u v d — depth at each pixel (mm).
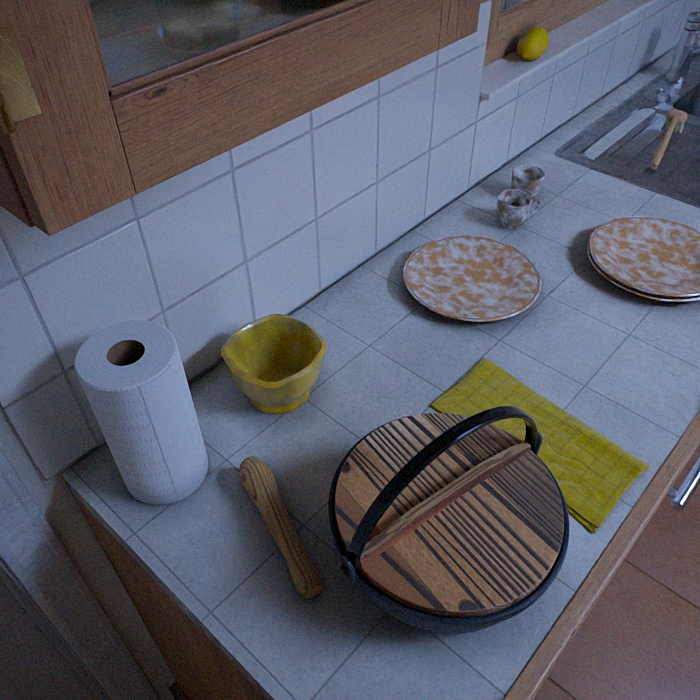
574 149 1506
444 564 676
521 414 695
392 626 737
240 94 433
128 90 377
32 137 344
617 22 1513
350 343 1063
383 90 1025
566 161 1472
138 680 1316
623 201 1352
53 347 787
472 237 1231
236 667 745
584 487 860
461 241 1226
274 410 951
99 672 1196
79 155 368
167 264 860
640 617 1641
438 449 630
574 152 1496
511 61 1344
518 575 666
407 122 1113
